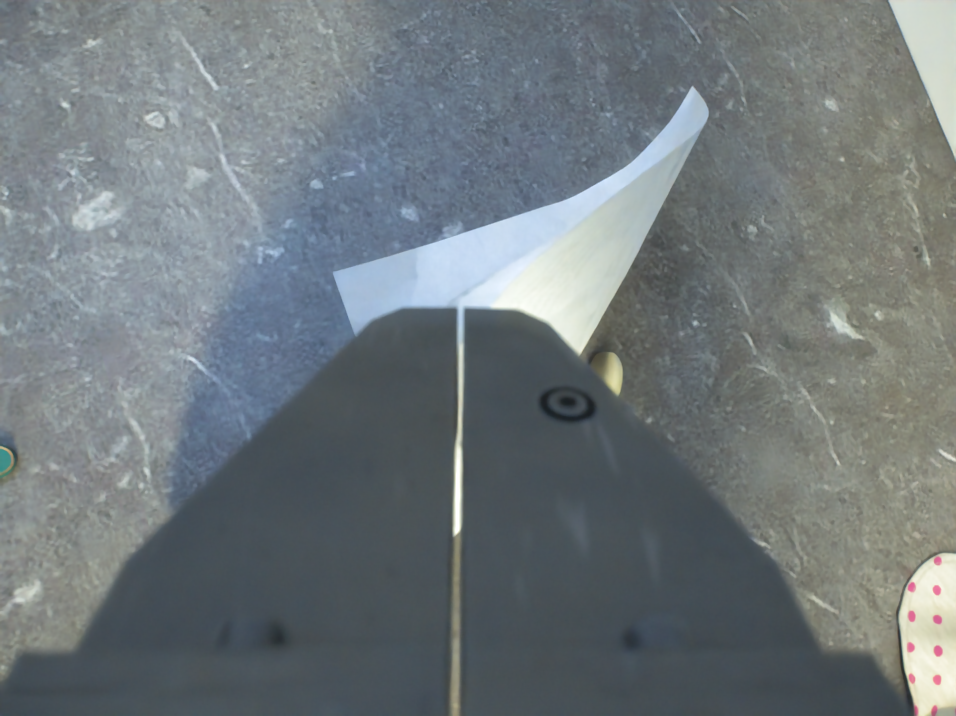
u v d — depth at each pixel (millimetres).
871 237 373
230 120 316
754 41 379
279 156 317
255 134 317
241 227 309
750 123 369
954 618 342
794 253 361
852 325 361
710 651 51
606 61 359
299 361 304
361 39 334
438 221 327
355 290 305
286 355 303
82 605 272
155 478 285
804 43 385
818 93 381
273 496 73
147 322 294
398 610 61
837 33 391
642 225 244
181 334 296
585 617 61
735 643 59
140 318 294
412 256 318
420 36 341
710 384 340
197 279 301
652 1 370
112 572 276
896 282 371
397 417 87
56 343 286
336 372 96
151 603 61
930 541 349
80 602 272
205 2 322
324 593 62
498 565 66
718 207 357
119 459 283
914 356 365
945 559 347
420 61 338
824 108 381
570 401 90
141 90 310
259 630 52
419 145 331
